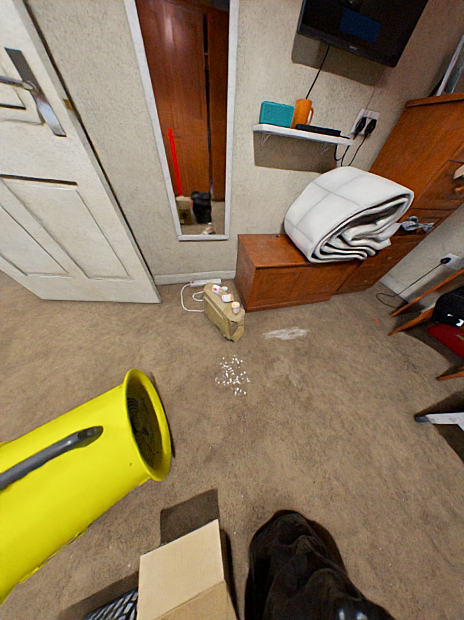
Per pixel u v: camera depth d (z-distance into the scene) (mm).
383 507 593
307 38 605
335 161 958
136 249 841
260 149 826
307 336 1111
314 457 671
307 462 658
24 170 558
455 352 1129
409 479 653
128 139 688
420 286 1424
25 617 404
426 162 777
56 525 322
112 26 501
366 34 593
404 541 544
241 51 592
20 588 428
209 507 553
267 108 658
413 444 737
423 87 797
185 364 891
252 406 780
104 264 892
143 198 863
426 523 576
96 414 417
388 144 913
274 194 1018
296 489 603
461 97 649
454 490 644
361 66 693
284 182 977
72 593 430
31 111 464
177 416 723
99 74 557
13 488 317
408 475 661
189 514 539
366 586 479
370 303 1441
